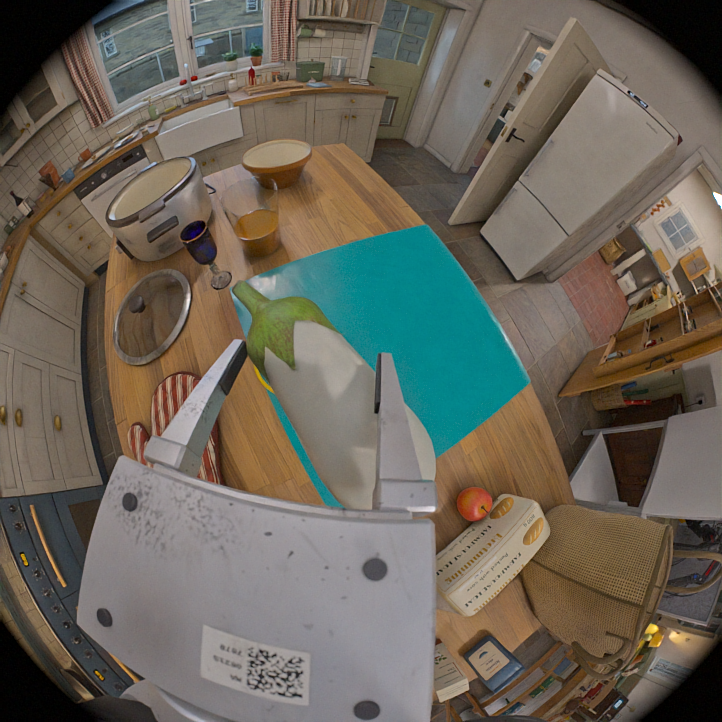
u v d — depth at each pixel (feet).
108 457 3.002
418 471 0.271
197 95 2.428
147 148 2.222
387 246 1.723
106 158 1.649
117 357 1.132
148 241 1.032
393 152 7.097
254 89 2.577
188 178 1.031
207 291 1.385
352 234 1.704
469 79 3.878
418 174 6.812
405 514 0.225
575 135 2.156
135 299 1.084
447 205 6.495
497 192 5.211
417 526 0.170
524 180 3.930
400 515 0.224
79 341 3.021
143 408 1.106
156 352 1.184
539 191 3.781
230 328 1.353
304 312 0.377
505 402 1.548
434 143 7.166
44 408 1.632
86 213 2.213
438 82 4.436
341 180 1.895
